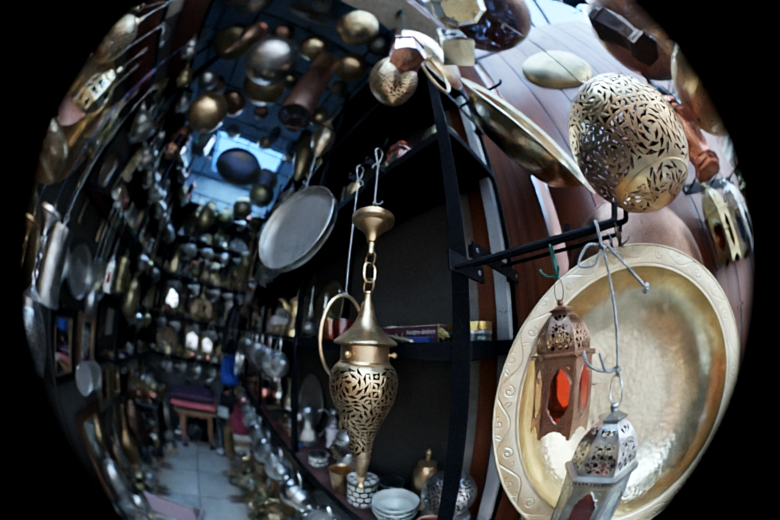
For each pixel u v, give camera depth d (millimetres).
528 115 540
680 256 130
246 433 1679
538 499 131
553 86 479
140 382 1071
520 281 468
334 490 452
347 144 1022
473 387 486
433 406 551
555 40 475
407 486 505
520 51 596
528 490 147
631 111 92
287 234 757
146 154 678
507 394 238
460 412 278
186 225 2200
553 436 207
